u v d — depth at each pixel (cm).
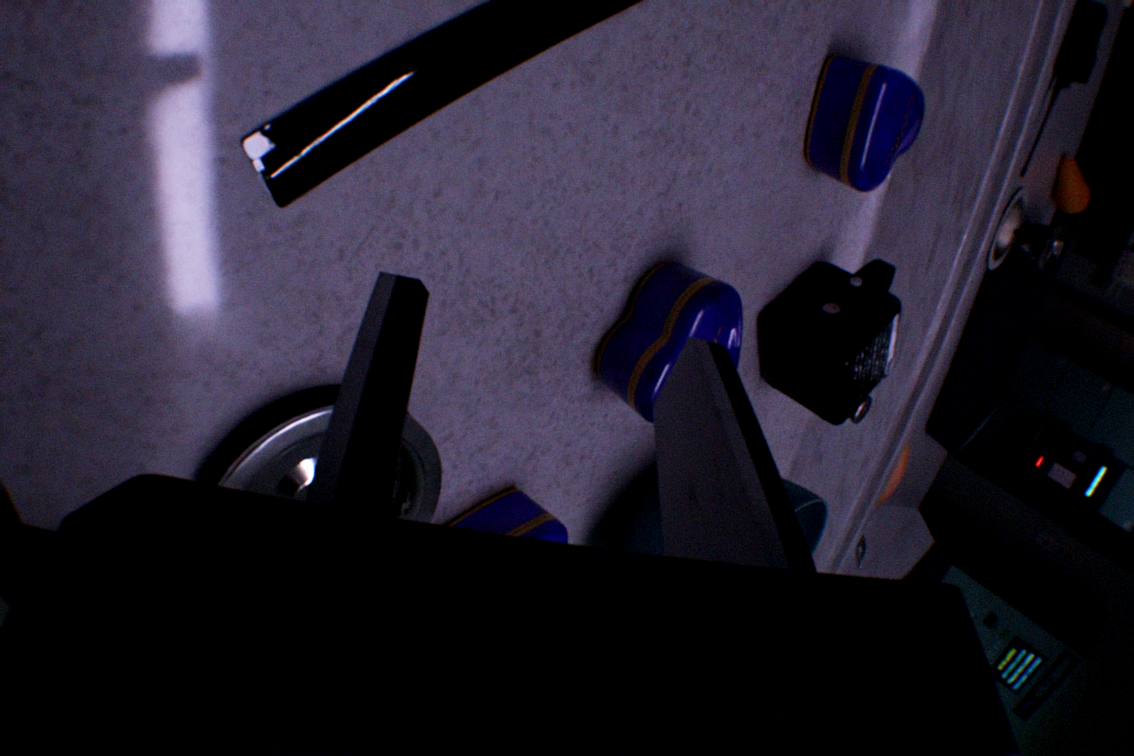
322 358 31.5
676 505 12.0
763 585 6.9
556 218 36.8
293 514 5.9
